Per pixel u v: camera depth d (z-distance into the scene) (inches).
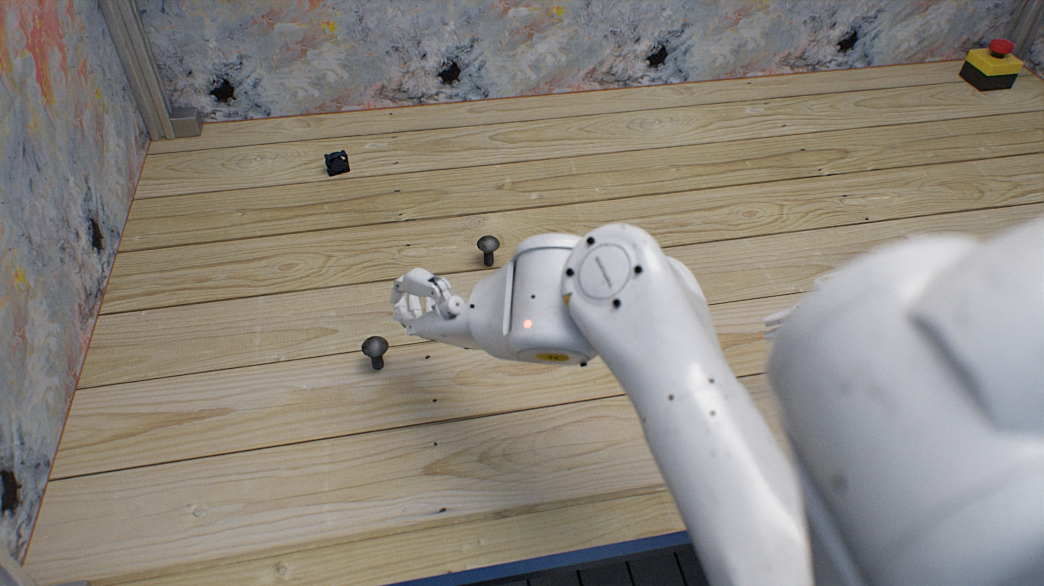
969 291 8.19
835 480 9.03
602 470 31.27
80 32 39.47
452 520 29.49
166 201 44.23
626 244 21.47
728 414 19.09
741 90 55.15
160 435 32.18
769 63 55.98
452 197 44.97
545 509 29.90
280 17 46.65
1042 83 56.71
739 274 40.35
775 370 10.31
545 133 50.39
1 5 31.44
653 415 20.01
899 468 8.07
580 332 22.88
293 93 50.23
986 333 7.78
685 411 19.34
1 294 28.68
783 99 54.28
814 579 10.82
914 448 8.00
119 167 42.68
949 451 7.73
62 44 37.04
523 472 31.13
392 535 28.98
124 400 33.51
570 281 22.16
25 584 25.05
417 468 31.19
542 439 32.35
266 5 46.00
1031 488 7.12
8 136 30.68
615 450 32.00
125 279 39.27
